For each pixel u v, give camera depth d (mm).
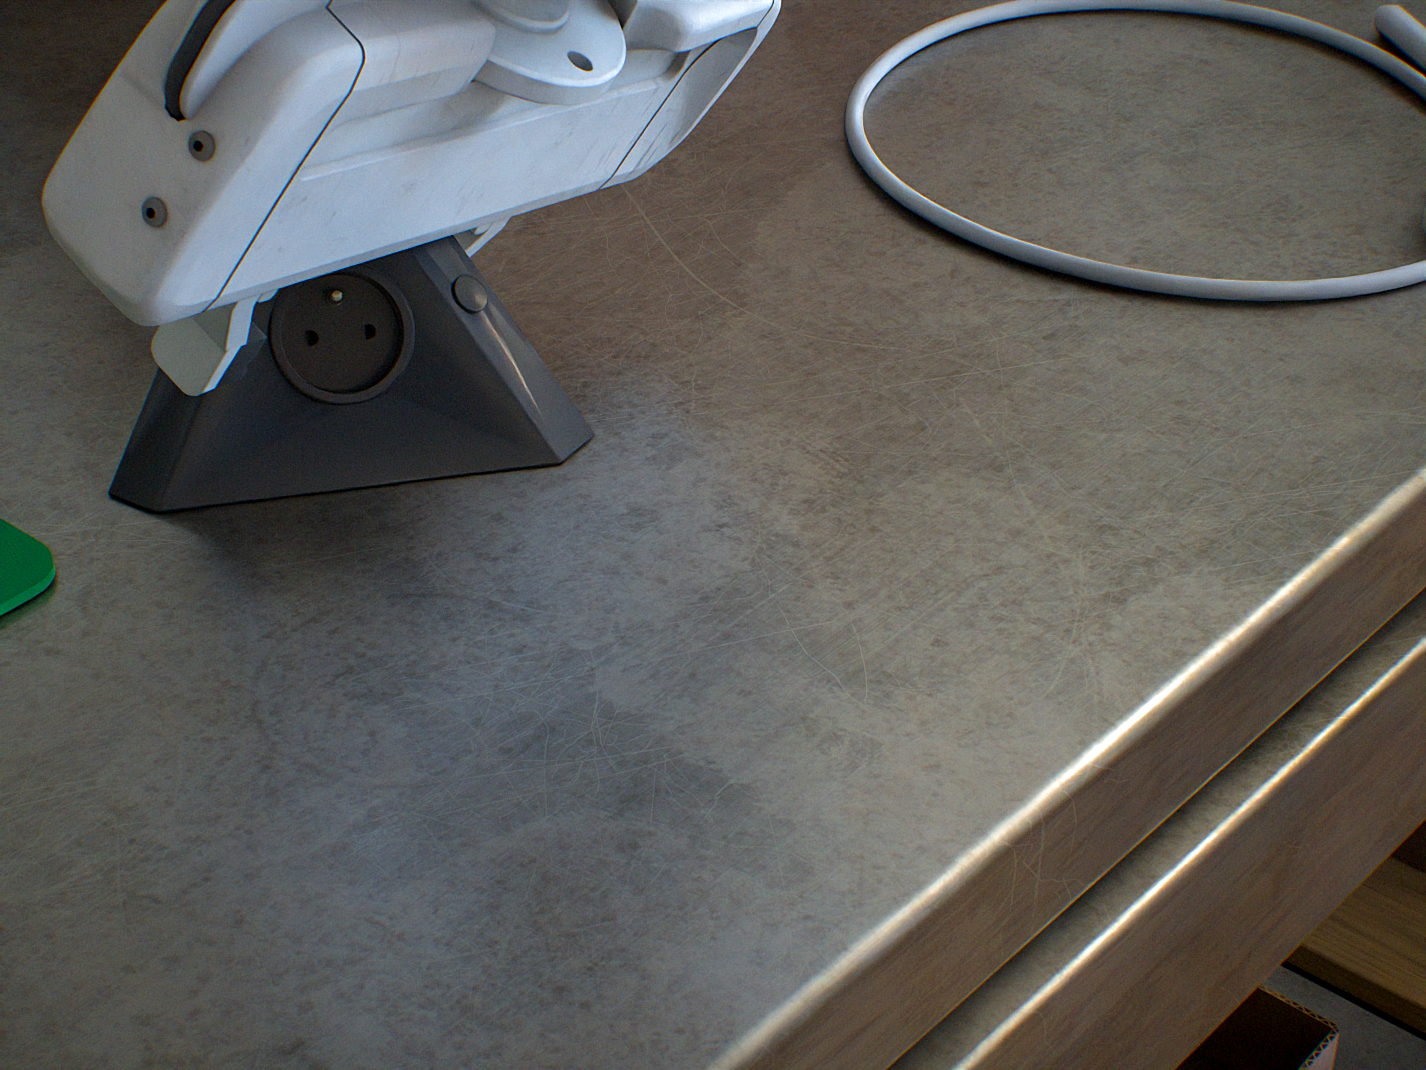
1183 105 857
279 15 564
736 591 654
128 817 588
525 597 652
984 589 656
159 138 574
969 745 610
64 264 774
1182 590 656
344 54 570
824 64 877
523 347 700
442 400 689
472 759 605
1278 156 830
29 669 628
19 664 630
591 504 682
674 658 634
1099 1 907
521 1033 539
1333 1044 1232
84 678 626
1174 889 656
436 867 577
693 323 751
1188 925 671
